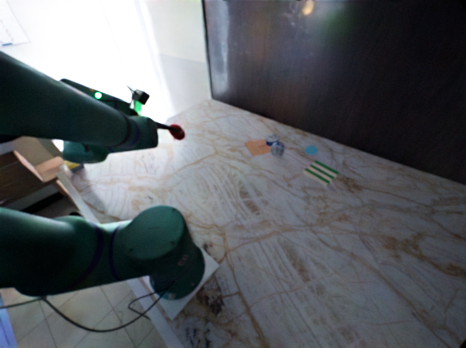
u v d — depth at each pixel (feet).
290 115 4.394
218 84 5.389
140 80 10.680
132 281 2.170
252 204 2.901
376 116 3.302
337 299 1.978
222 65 4.929
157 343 3.775
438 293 2.006
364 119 3.443
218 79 5.286
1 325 3.635
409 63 2.730
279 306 1.945
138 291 2.095
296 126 4.445
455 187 3.026
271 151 3.682
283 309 1.926
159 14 5.683
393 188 3.045
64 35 7.993
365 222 2.616
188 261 1.788
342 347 1.722
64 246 1.173
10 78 0.582
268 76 4.236
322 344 1.737
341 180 3.207
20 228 0.945
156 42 6.452
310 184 3.163
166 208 1.718
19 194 4.848
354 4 2.779
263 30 3.783
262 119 4.850
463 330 1.772
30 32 7.298
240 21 3.997
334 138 3.993
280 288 2.062
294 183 3.191
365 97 3.260
